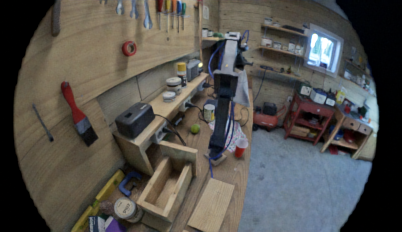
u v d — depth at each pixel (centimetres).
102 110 44.6
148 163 54.8
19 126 12.2
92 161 39.7
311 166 147.9
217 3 147.9
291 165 156.1
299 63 156.7
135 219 39.0
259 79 199.6
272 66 179.1
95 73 35.4
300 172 143.8
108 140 46.8
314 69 147.8
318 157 158.6
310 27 116.5
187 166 50.8
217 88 50.8
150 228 39.6
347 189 93.4
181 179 46.0
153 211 35.4
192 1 80.3
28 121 15.5
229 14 158.2
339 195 93.6
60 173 26.2
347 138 137.4
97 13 26.9
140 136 49.8
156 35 59.0
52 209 19.4
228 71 44.3
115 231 35.4
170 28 67.8
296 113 168.6
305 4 99.5
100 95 42.3
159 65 73.6
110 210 39.4
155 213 37.0
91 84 35.1
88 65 31.9
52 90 22.2
